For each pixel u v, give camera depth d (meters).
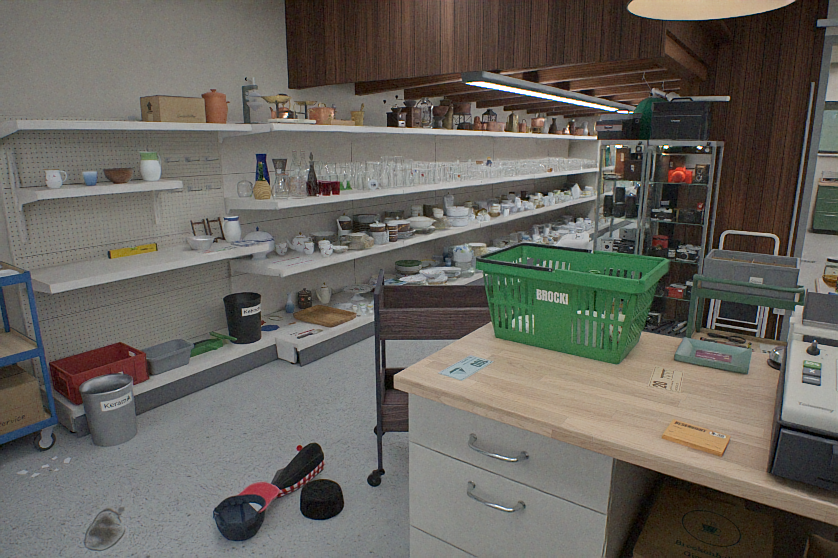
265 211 4.046
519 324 1.562
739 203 3.902
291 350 3.632
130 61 3.126
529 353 1.409
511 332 1.487
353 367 3.602
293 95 4.167
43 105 2.787
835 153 9.186
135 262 2.985
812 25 3.426
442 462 1.285
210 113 3.280
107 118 3.022
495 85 3.930
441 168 5.538
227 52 3.644
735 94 3.776
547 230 7.473
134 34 3.119
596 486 1.058
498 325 1.505
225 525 1.952
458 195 6.272
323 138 4.421
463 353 1.411
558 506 1.119
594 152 8.676
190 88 3.464
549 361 1.356
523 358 1.376
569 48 2.832
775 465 0.841
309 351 3.656
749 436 0.992
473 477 1.238
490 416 1.137
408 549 1.963
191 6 3.381
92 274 2.705
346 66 3.740
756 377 1.249
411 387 1.253
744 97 3.747
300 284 4.443
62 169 2.867
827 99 9.061
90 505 2.178
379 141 4.998
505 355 1.396
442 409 1.252
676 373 1.276
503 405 1.127
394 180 4.881
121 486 2.310
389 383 2.648
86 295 3.067
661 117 3.654
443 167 5.622
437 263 5.645
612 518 1.098
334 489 2.180
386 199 5.203
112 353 3.092
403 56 3.450
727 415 1.073
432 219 4.953
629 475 1.179
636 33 2.625
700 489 1.360
